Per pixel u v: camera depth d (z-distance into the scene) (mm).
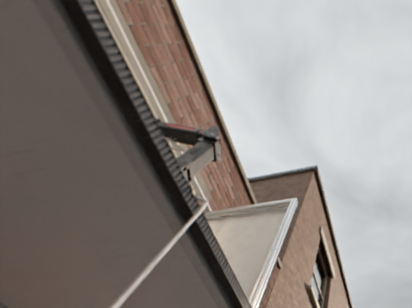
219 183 2804
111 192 771
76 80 623
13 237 861
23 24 569
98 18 568
